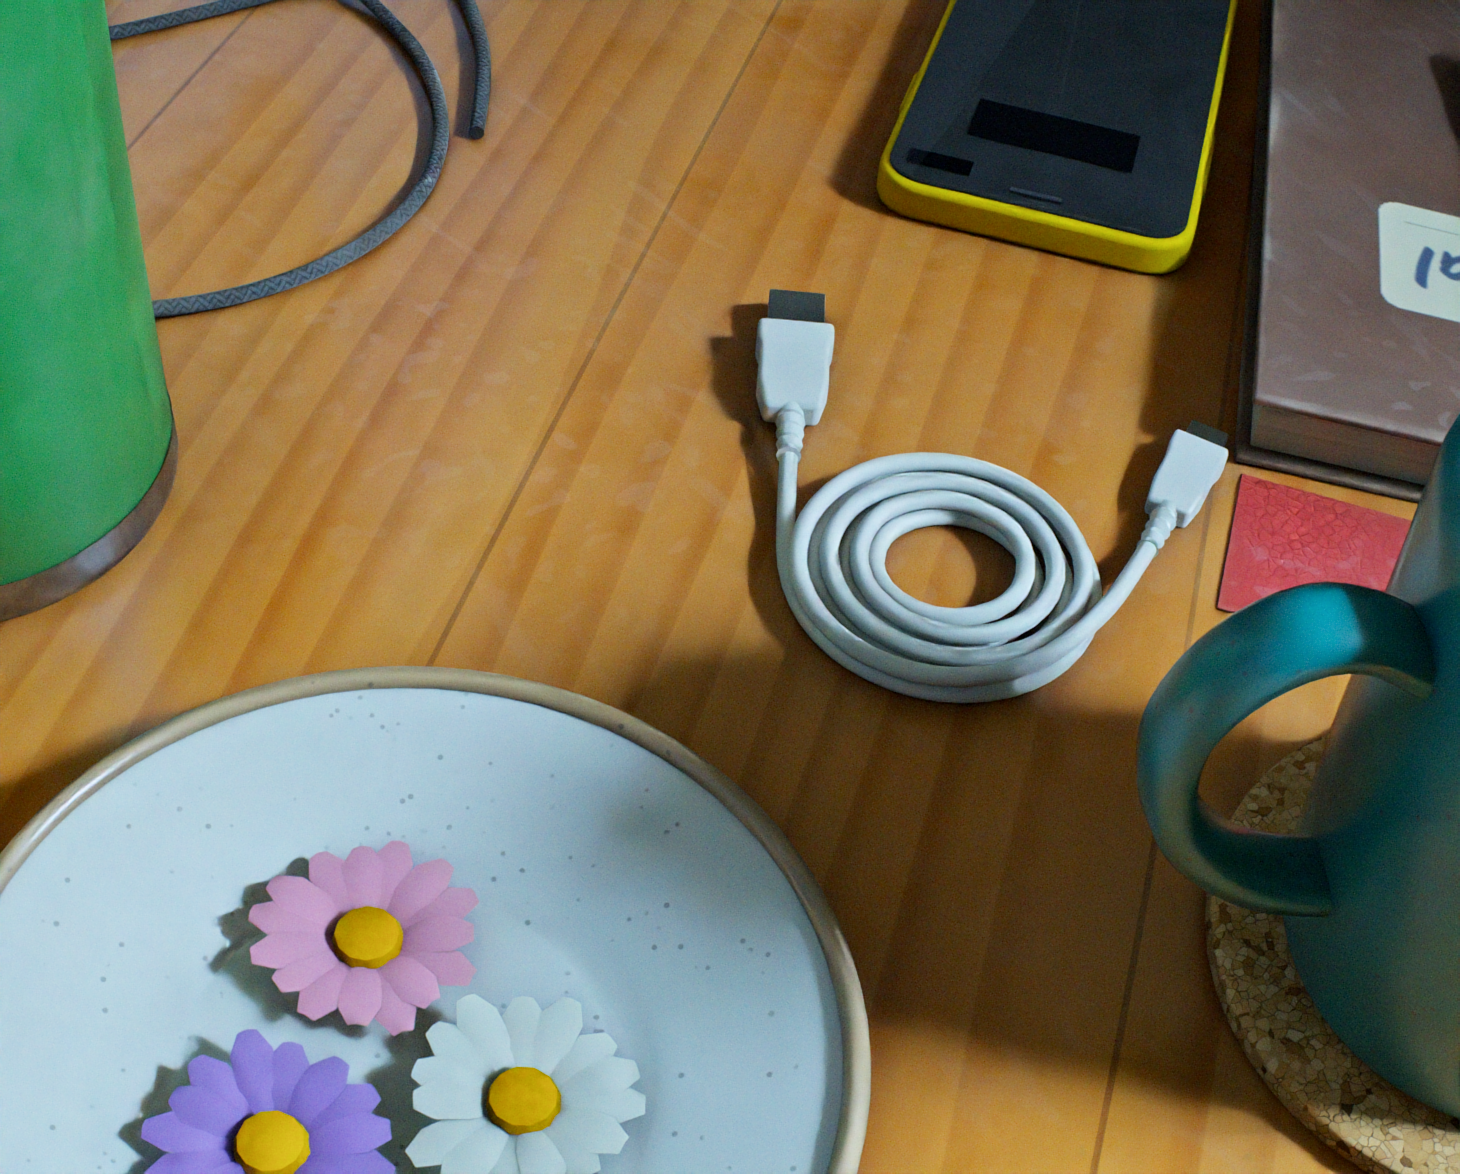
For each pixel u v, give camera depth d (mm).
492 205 444
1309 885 287
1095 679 356
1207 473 387
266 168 450
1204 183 455
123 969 291
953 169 445
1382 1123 289
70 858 297
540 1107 277
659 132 468
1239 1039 303
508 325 415
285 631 353
